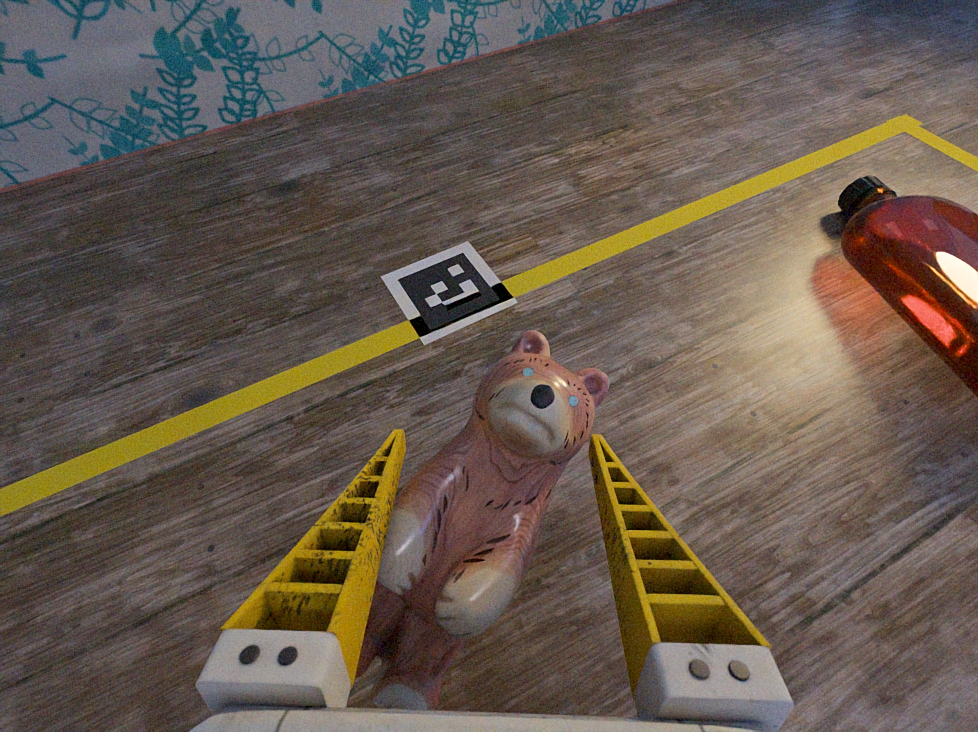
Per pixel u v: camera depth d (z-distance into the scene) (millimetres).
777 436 312
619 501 170
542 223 425
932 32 601
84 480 304
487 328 364
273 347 358
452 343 357
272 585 129
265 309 378
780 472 299
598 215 430
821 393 329
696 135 492
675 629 132
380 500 160
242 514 291
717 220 423
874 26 612
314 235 422
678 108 520
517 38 590
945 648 247
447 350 353
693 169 463
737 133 493
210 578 272
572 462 305
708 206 433
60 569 276
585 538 280
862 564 270
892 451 305
